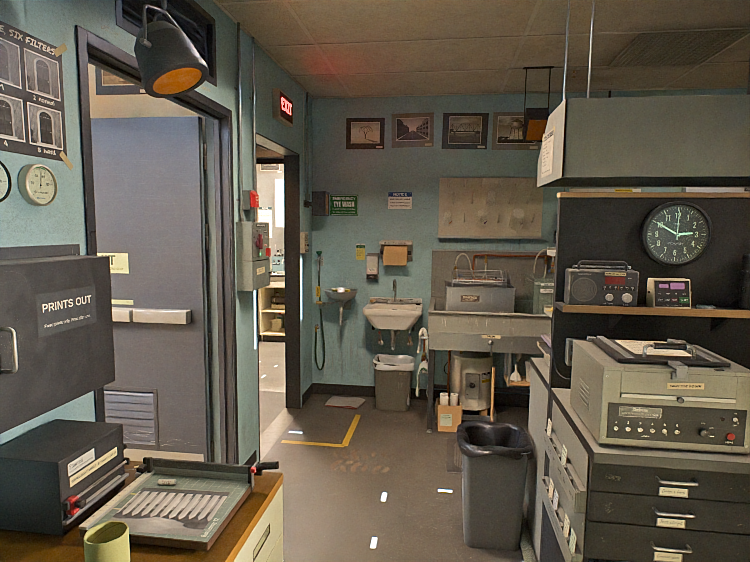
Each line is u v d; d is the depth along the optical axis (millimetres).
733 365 1535
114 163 2734
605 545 1545
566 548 1652
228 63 2671
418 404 4371
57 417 1538
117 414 2903
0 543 1233
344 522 2615
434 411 4209
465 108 4174
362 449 3475
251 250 2816
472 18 2656
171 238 2736
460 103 4175
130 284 2798
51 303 1327
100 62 1749
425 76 3685
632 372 1502
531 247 4220
